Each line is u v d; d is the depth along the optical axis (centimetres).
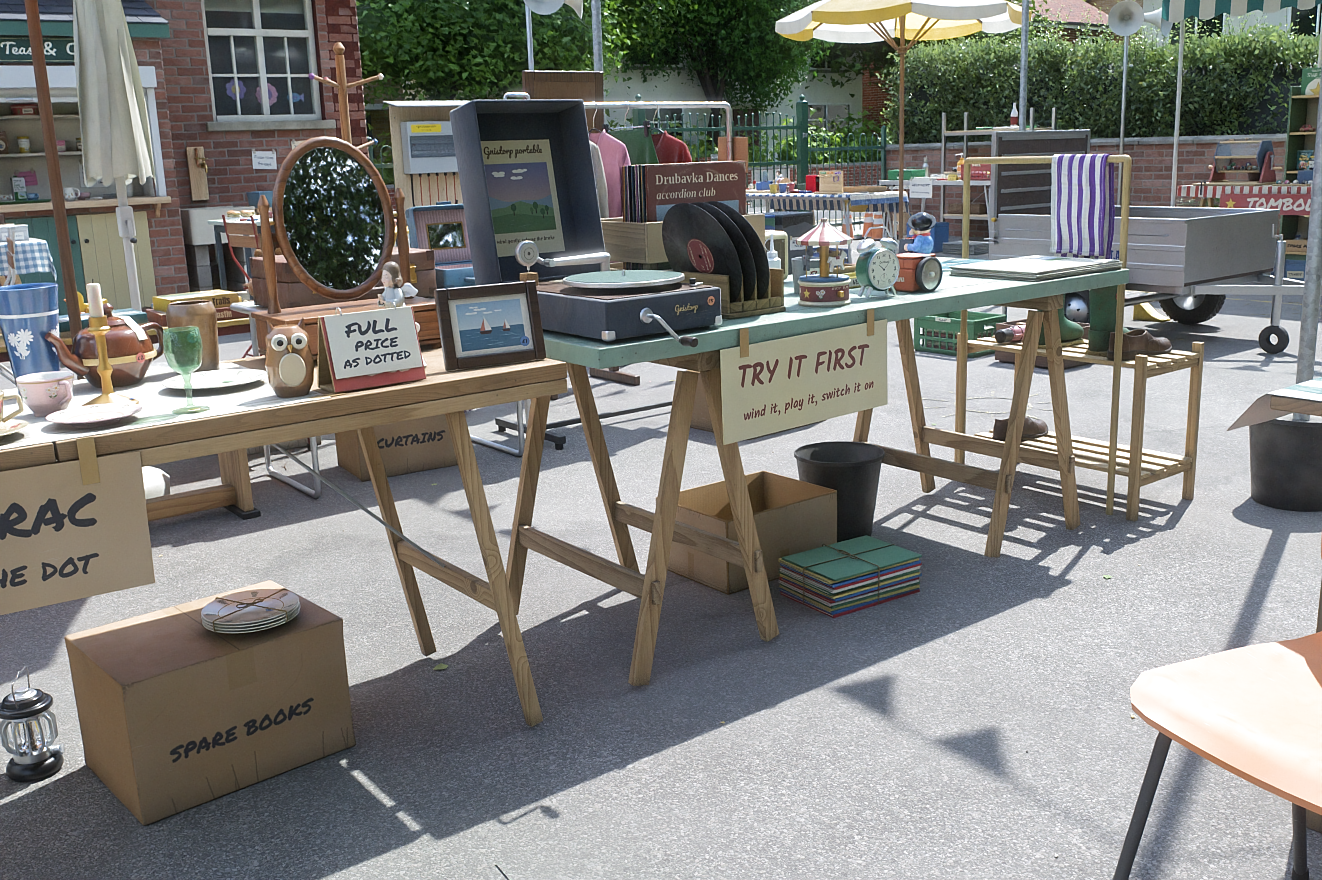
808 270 276.1
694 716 244.2
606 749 231.9
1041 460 348.1
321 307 244.8
